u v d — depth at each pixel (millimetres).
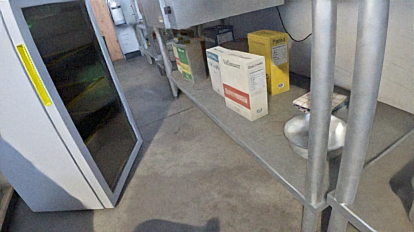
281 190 851
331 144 693
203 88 1327
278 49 984
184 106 1670
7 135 727
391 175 459
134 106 1849
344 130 663
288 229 707
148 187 998
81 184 838
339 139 679
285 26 1280
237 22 1736
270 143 770
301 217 735
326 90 386
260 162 721
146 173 1084
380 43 270
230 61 880
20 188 865
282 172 645
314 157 466
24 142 741
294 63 1326
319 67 370
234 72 884
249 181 922
